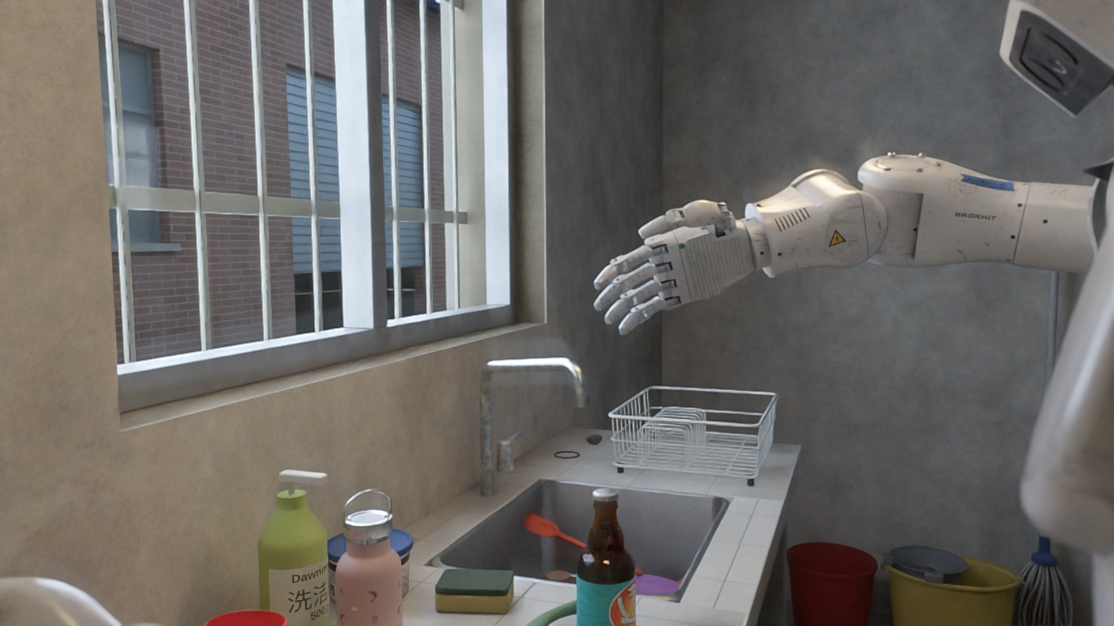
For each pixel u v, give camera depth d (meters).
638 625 1.027
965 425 2.777
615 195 2.490
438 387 1.478
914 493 2.849
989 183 0.796
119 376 0.938
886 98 2.777
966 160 2.712
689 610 1.067
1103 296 0.140
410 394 1.387
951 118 2.717
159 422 0.897
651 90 2.868
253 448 1.035
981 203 0.788
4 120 0.734
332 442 1.187
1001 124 2.670
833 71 2.826
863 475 2.900
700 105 2.987
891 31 2.756
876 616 2.894
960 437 2.785
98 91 0.820
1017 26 0.347
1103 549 0.149
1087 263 0.760
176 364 1.014
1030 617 2.673
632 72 2.634
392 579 0.918
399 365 1.352
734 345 3.015
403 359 1.363
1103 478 0.135
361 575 0.902
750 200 2.954
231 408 0.997
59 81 0.782
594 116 2.281
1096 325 0.134
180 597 0.933
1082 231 0.749
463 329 1.729
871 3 2.770
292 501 0.956
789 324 2.943
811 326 2.918
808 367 2.933
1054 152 2.628
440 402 1.487
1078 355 0.148
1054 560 2.628
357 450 1.246
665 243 0.830
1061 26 0.305
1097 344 0.132
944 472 2.811
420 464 1.425
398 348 1.489
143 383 0.968
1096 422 0.132
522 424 1.849
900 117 2.767
